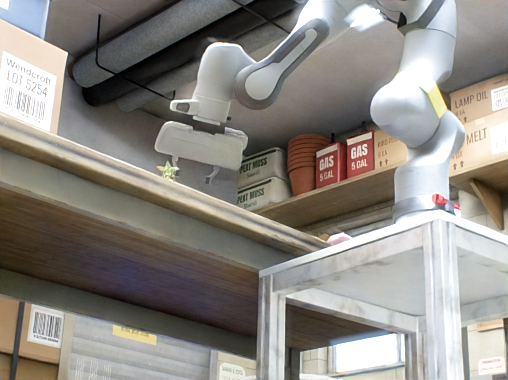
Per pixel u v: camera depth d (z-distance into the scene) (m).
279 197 5.764
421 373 2.123
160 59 4.690
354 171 5.315
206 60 2.166
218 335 2.655
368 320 2.076
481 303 2.038
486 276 1.891
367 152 5.294
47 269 2.219
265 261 2.003
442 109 2.019
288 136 6.017
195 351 5.508
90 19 4.846
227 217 1.897
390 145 5.179
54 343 2.373
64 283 2.317
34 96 2.570
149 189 1.768
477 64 5.139
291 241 2.017
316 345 2.818
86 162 1.678
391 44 4.979
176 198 1.811
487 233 1.685
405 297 2.040
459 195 5.174
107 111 5.277
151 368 5.231
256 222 1.954
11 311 2.307
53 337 2.375
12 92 2.516
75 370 4.881
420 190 1.931
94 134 5.168
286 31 4.359
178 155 2.195
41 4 2.691
